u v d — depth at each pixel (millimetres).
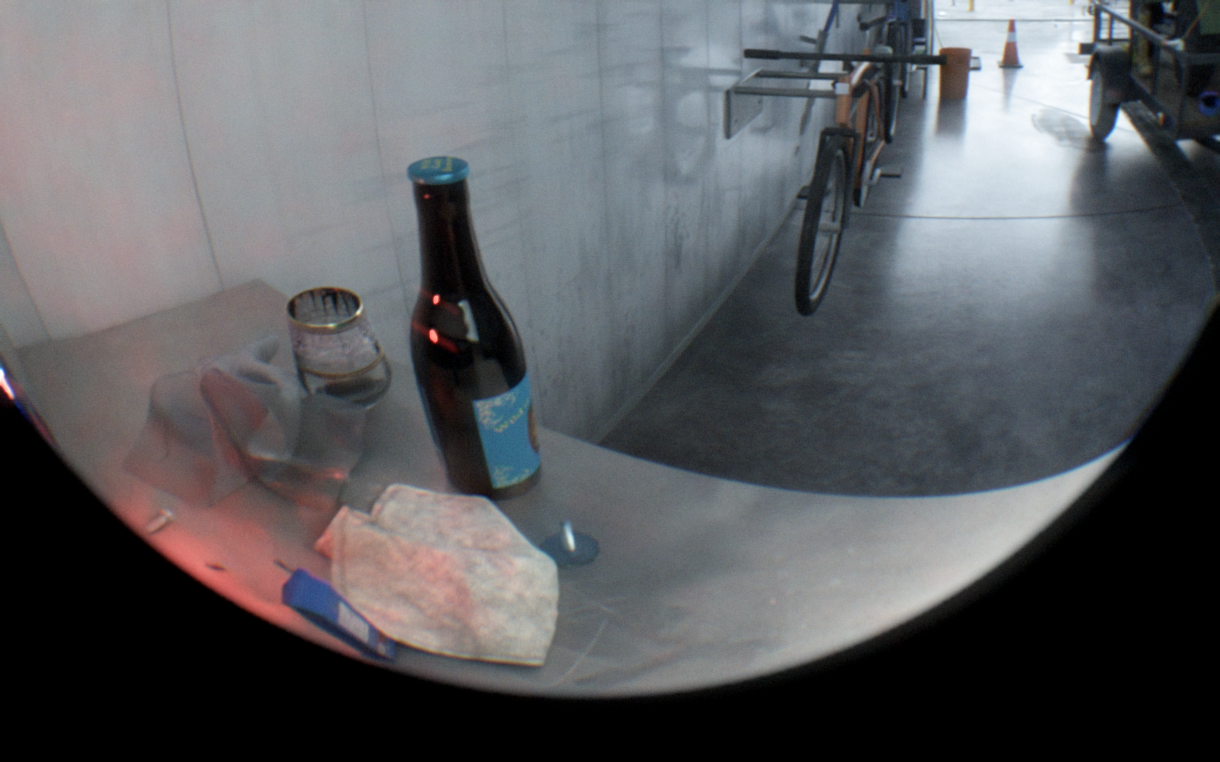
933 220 2505
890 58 1681
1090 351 1164
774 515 290
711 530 286
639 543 281
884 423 1275
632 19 1521
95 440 243
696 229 1886
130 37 564
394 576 217
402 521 281
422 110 961
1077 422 862
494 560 236
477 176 1063
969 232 2301
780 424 1388
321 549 236
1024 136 3323
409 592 206
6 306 330
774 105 2559
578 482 352
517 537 271
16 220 390
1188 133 1658
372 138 875
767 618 180
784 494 311
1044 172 2706
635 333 1562
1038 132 3333
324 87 806
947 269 2046
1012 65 5180
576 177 1323
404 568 227
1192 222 1486
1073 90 4076
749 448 1307
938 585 141
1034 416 1019
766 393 1549
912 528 229
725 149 2073
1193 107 1801
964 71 4388
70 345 374
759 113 2340
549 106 1243
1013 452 913
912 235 2408
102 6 531
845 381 1526
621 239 1487
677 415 1502
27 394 193
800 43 2918
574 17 1316
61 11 482
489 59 1096
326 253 788
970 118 3898
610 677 132
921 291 1940
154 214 570
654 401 1581
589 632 189
